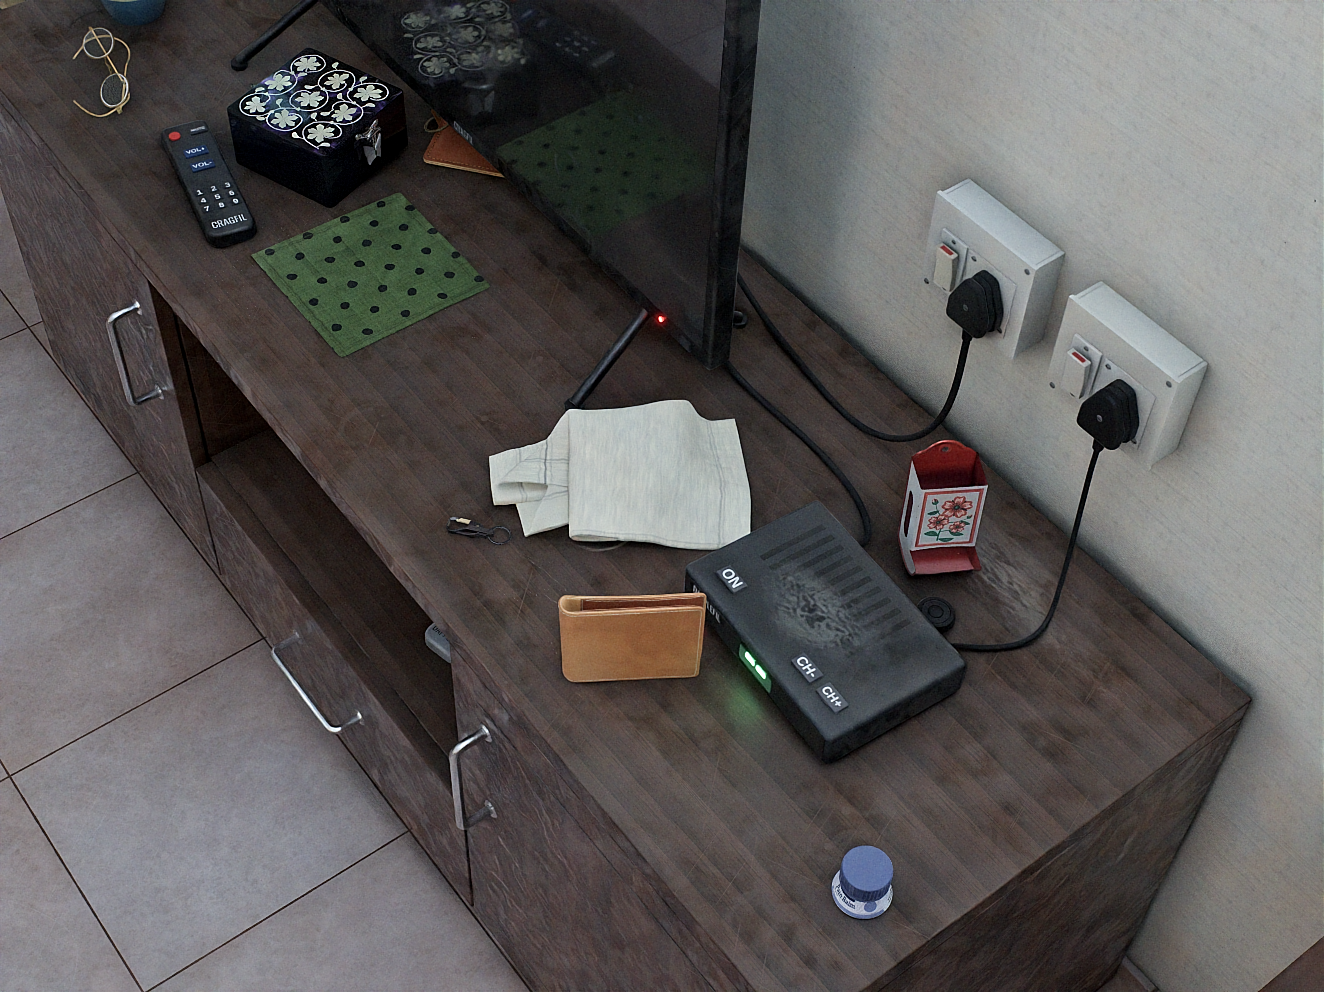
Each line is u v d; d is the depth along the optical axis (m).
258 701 2.016
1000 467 1.549
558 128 1.536
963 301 1.389
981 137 1.374
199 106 1.812
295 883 1.875
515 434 1.546
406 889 1.875
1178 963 1.680
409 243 1.691
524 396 1.574
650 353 1.613
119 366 1.801
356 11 1.764
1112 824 1.372
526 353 1.607
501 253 1.689
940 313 1.518
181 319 1.748
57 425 2.267
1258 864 1.510
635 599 1.330
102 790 1.938
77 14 1.902
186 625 2.079
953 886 1.285
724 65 1.290
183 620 2.083
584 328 1.630
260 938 1.835
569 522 1.470
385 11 1.710
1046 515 1.527
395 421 1.551
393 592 1.793
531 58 1.518
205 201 1.694
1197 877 1.591
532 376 1.590
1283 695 1.385
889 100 1.443
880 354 1.619
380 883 1.879
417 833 1.828
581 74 1.462
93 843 1.897
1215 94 1.169
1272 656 1.375
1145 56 1.203
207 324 1.617
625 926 1.404
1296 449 1.255
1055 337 1.411
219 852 1.895
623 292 1.661
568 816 1.394
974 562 1.458
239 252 1.678
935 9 1.350
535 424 1.554
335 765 1.967
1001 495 1.520
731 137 1.334
